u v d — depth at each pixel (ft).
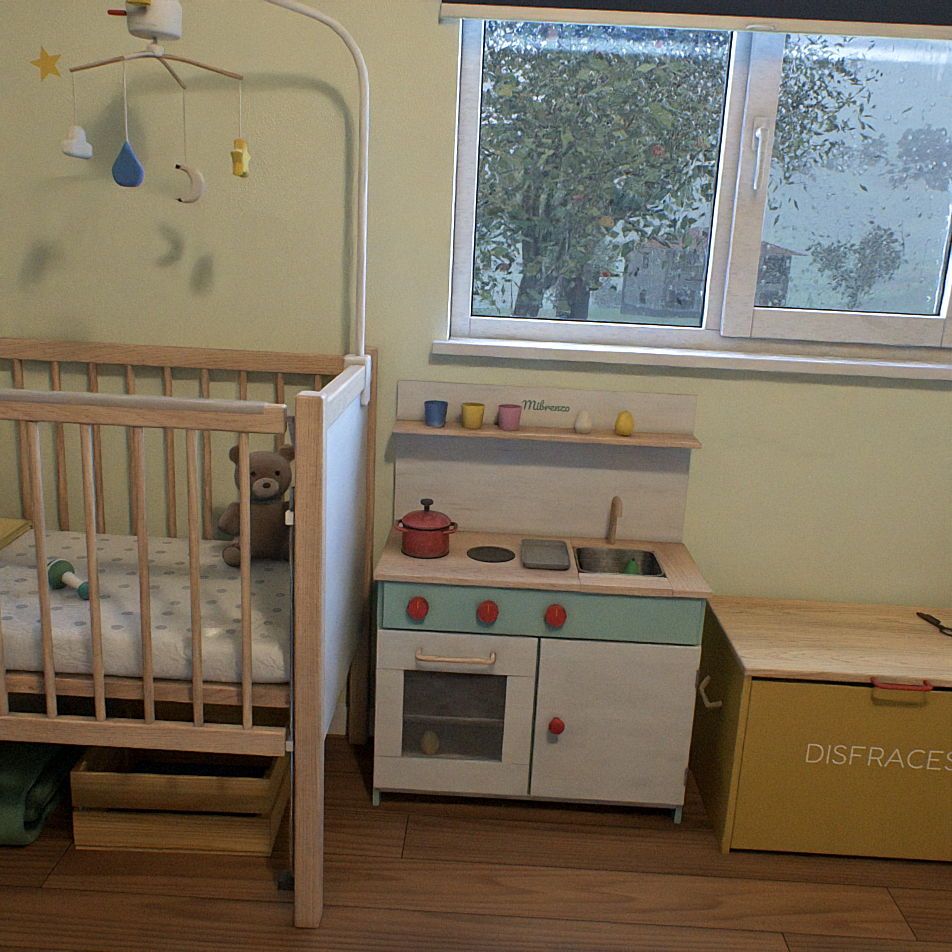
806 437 6.880
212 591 5.861
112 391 6.941
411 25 6.276
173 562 6.334
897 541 7.053
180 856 5.993
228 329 6.806
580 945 5.403
